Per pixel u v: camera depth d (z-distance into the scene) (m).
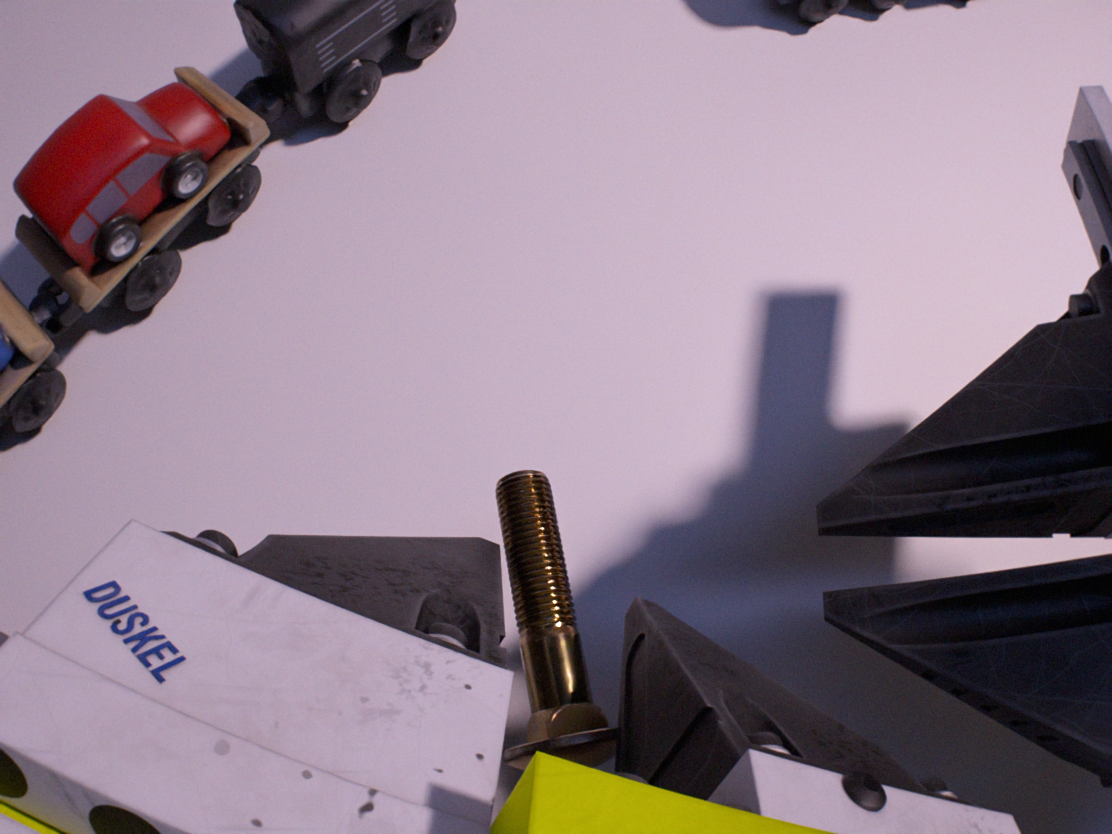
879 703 0.188
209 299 0.194
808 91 0.227
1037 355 0.122
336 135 0.208
